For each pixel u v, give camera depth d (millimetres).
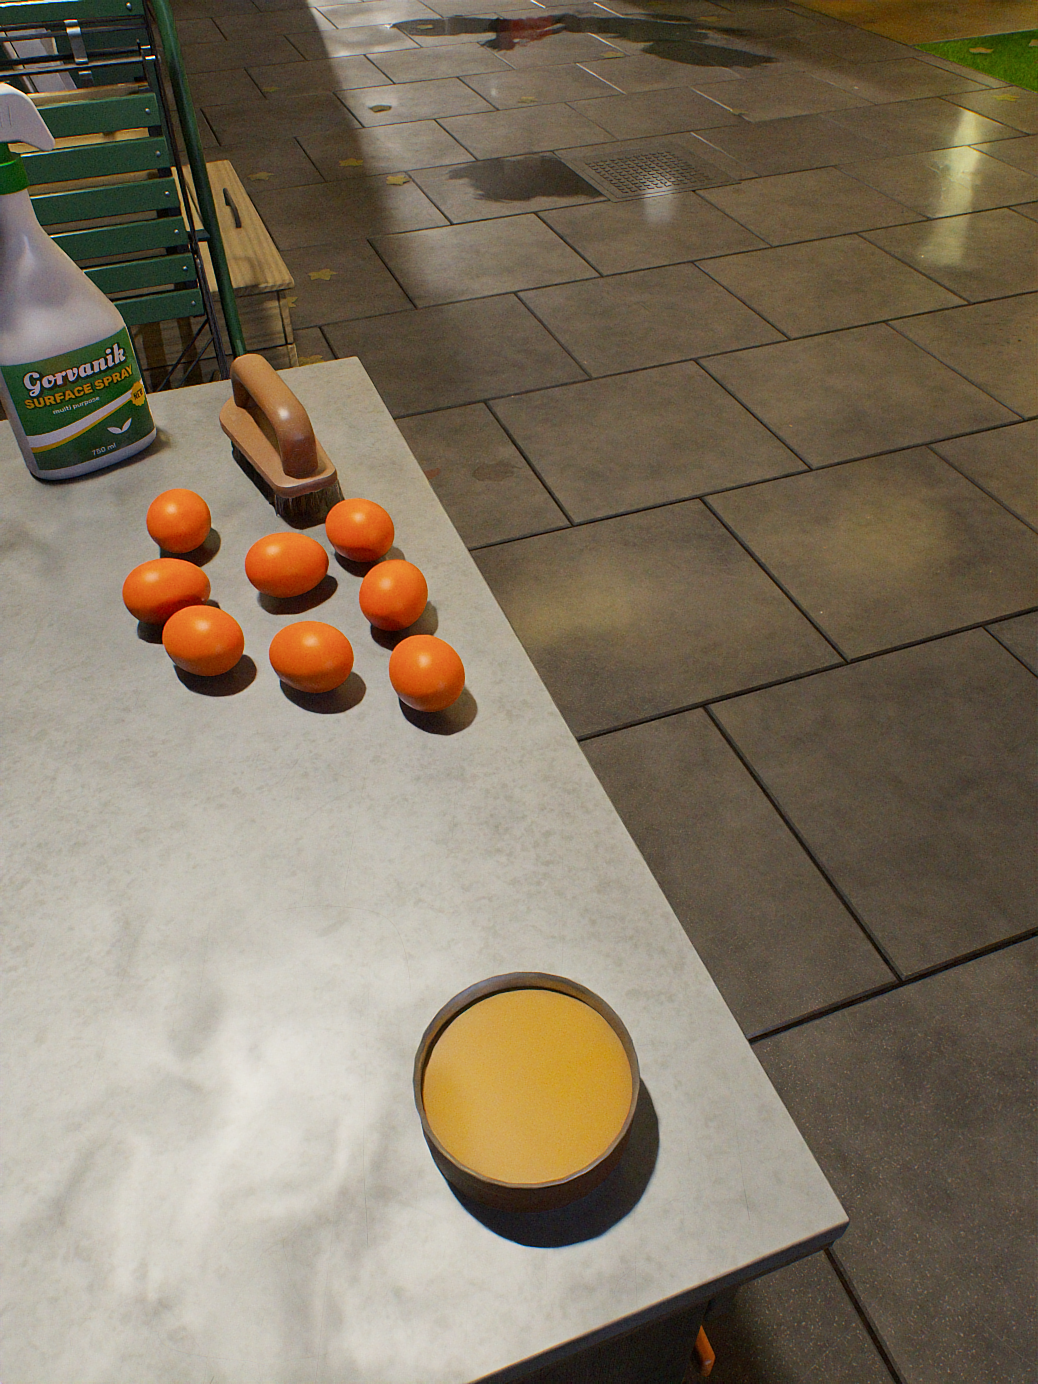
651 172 3913
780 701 1880
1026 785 1727
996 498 2334
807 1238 419
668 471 2436
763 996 1459
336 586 730
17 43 2451
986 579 2122
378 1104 462
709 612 2065
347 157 4125
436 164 4044
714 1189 433
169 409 915
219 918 533
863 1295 1188
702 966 508
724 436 2544
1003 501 2322
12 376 769
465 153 4132
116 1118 459
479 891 542
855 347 2868
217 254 1694
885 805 1702
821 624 2032
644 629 2031
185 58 5306
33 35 1343
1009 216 3541
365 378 950
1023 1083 1362
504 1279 410
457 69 5047
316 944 521
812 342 2895
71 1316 403
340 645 628
